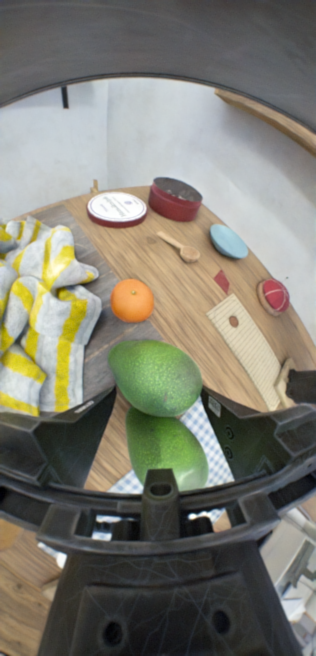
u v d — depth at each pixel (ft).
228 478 0.453
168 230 0.794
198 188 1.029
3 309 0.268
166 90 0.471
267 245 0.941
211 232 0.787
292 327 0.922
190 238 0.831
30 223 0.388
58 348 0.418
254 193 0.758
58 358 0.409
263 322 0.805
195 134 0.679
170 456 0.251
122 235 0.674
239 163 0.673
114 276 0.581
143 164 1.191
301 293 0.926
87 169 1.443
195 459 0.258
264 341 0.749
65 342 0.432
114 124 0.948
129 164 1.305
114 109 0.784
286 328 0.884
